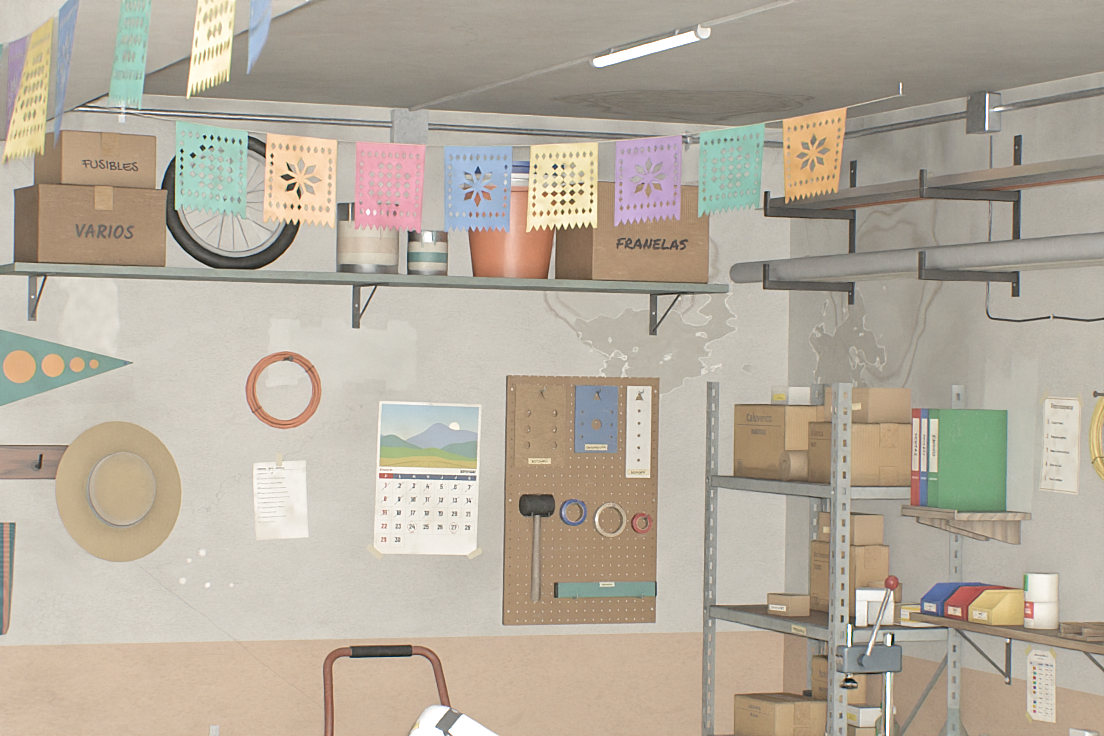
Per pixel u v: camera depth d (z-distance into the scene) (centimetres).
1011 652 676.5
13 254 710.3
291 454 742.8
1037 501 666.2
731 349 790.0
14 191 709.5
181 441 731.9
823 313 775.6
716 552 759.5
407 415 754.3
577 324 772.8
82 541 713.7
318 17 568.4
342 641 748.0
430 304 757.1
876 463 693.4
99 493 709.0
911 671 724.0
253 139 736.3
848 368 760.3
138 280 727.7
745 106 734.2
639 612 777.4
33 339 717.4
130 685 727.0
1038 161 668.5
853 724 728.3
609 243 744.3
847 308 761.8
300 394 743.7
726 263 789.4
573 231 753.7
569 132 769.8
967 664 696.5
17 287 716.2
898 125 731.5
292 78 683.8
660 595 782.0
